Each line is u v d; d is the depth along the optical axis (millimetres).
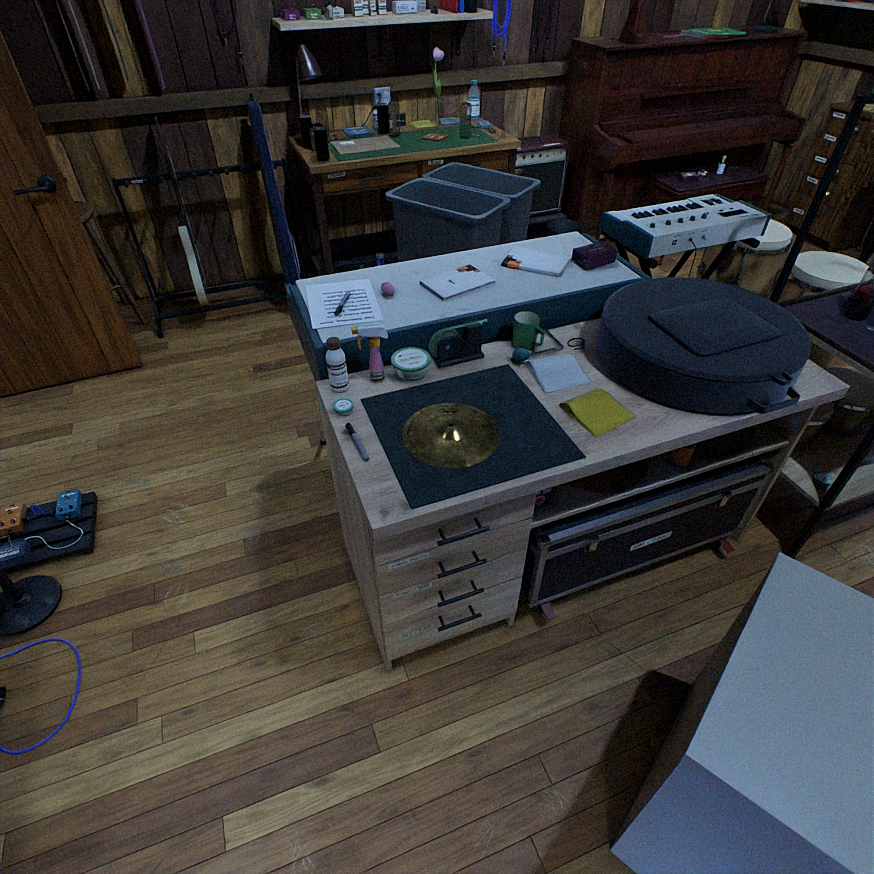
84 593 2033
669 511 1795
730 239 2180
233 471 2478
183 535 2222
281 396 2867
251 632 1917
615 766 1606
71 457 2551
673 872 1281
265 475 2459
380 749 1644
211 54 2973
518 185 2697
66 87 2861
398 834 1490
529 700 1744
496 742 1655
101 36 2775
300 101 3135
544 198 3810
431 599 1590
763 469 1852
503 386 1627
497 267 2002
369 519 1274
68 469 2494
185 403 2830
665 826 1191
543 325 1889
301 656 1853
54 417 2757
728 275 2541
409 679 1794
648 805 1190
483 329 1808
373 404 1570
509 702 1740
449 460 1400
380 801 1547
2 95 2171
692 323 1597
